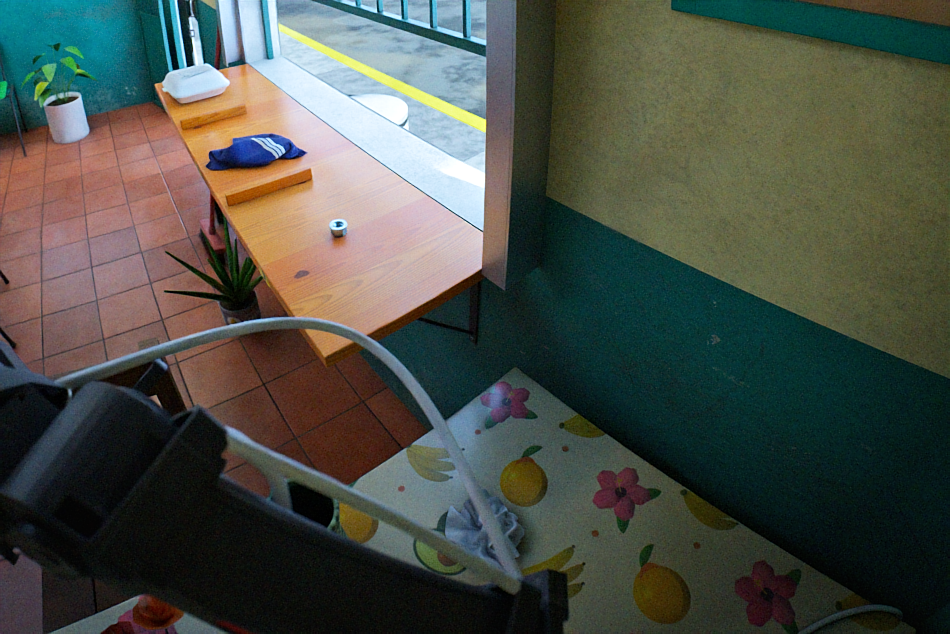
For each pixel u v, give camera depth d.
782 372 0.430
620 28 0.592
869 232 0.360
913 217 0.325
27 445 0.145
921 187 0.320
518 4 0.621
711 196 0.510
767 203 0.452
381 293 0.728
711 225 0.511
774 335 0.442
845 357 0.370
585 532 0.450
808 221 0.414
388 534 0.473
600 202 0.649
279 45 1.996
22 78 3.246
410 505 0.516
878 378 0.337
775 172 0.444
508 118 0.660
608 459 0.553
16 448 0.141
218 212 2.290
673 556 0.391
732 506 0.468
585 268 0.683
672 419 0.560
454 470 0.568
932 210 0.310
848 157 0.379
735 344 0.484
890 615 0.233
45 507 0.103
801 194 0.420
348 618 0.120
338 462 1.125
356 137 1.282
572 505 0.491
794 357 0.419
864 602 0.258
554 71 0.691
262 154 1.143
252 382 1.405
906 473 0.292
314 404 1.330
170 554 0.112
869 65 0.359
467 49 0.965
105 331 1.556
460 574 0.414
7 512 0.113
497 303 0.871
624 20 0.586
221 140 1.271
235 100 1.545
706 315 0.518
